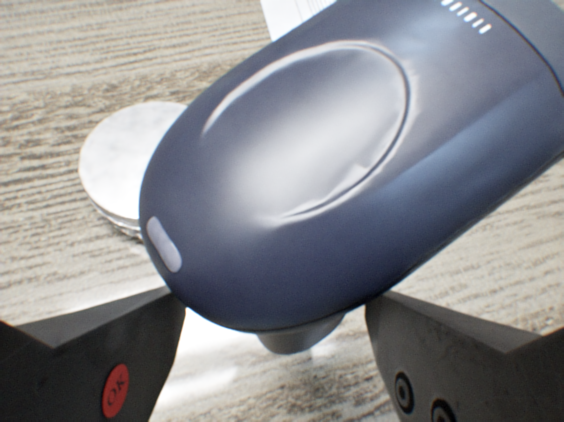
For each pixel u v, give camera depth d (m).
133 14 0.430
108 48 0.404
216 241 0.076
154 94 0.380
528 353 0.053
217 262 0.076
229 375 0.271
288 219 0.074
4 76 0.377
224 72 0.401
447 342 0.071
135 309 0.077
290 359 0.278
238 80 0.088
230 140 0.081
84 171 0.294
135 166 0.299
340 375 0.276
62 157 0.341
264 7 0.451
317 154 0.077
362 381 0.275
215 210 0.077
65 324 0.066
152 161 0.091
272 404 0.264
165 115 0.324
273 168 0.077
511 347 0.060
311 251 0.074
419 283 0.312
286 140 0.078
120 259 0.303
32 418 0.051
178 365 0.271
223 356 0.276
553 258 0.331
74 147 0.346
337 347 0.284
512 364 0.056
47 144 0.345
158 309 0.088
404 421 0.086
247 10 0.447
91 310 0.075
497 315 0.304
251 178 0.077
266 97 0.084
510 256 0.328
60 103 0.367
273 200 0.075
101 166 0.297
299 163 0.077
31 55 0.392
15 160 0.336
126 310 0.076
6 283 0.288
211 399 0.263
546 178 0.369
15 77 0.377
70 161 0.339
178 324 0.102
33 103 0.365
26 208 0.316
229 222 0.076
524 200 0.355
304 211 0.074
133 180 0.293
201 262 0.078
